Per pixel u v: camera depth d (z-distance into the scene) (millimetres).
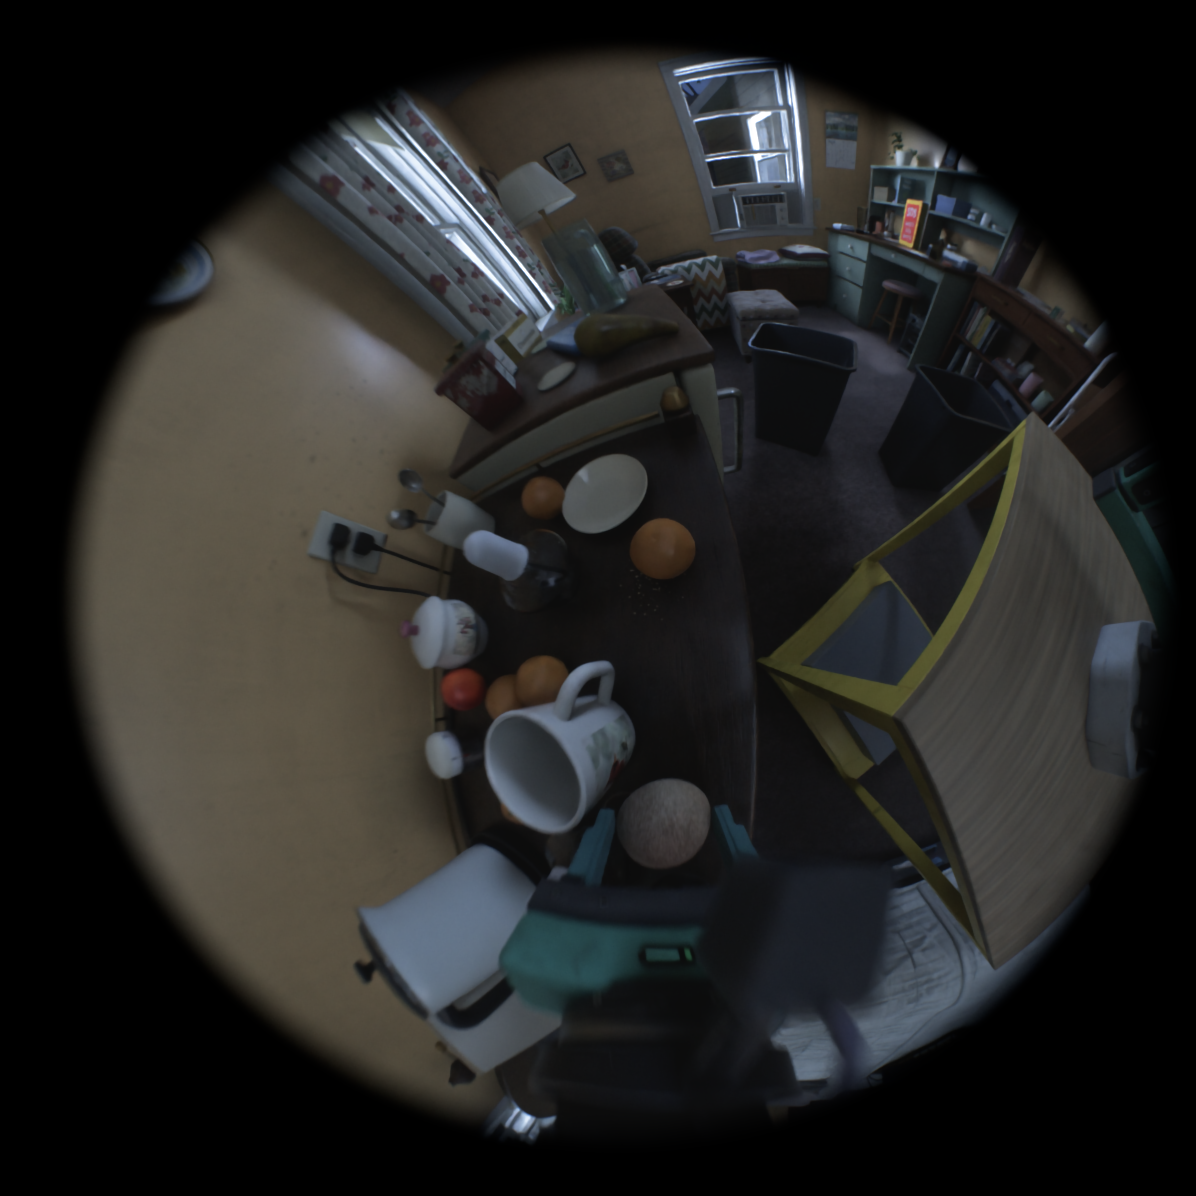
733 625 181
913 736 84
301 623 158
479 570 323
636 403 254
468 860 160
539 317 773
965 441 249
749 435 984
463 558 350
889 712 109
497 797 237
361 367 180
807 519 821
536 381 292
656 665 199
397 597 302
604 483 256
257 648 97
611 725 159
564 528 270
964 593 95
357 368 174
